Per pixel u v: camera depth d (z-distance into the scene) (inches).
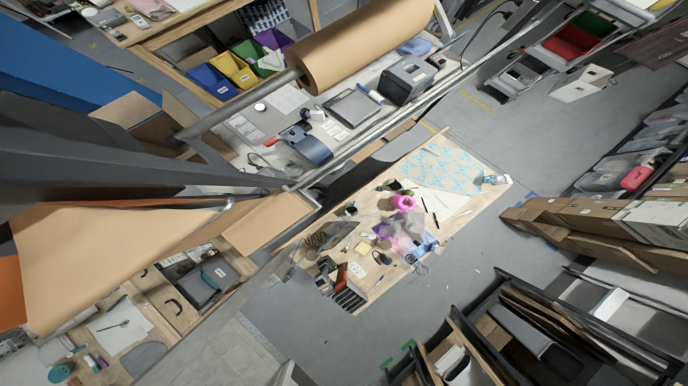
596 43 49.31
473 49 77.73
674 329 37.17
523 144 68.47
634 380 35.06
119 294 29.52
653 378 34.06
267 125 31.16
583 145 68.61
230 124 31.14
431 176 33.37
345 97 30.29
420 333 54.86
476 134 69.18
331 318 55.49
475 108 71.59
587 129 70.07
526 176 65.78
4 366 25.21
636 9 34.85
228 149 27.97
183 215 9.12
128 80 53.50
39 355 26.93
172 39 40.48
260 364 52.80
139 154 5.96
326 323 55.19
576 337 40.98
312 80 12.76
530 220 51.57
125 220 8.68
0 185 5.53
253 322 55.07
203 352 53.30
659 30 52.55
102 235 8.53
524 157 67.35
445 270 58.73
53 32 77.58
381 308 56.20
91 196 7.88
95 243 8.49
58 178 4.35
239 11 54.29
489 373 38.43
